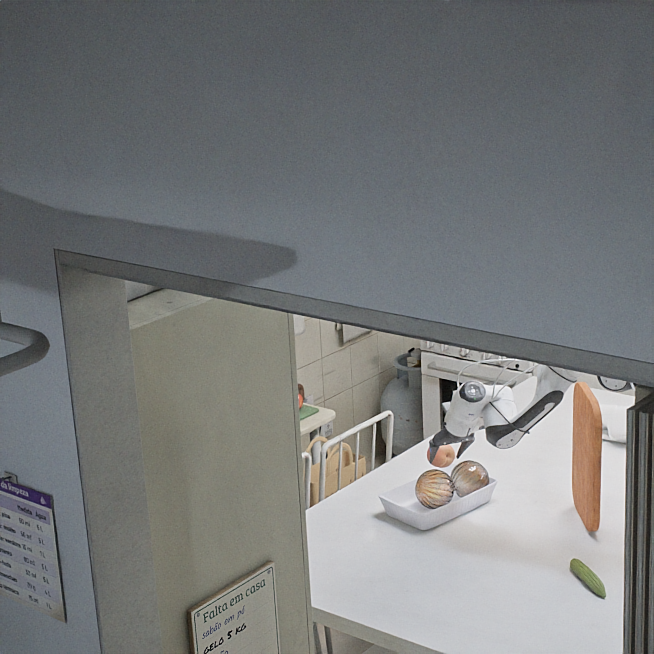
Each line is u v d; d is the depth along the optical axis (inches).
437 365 220.87
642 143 52.81
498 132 56.76
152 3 67.27
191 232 69.94
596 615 137.96
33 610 88.85
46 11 72.32
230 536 96.88
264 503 99.25
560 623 136.87
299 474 101.94
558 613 138.70
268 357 97.05
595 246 55.34
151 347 87.92
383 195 61.47
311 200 64.24
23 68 74.76
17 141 76.80
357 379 246.93
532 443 179.36
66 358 79.44
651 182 53.01
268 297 67.80
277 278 67.00
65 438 81.55
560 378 143.82
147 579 87.09
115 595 85.08
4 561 88.91
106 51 70.26
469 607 140.71
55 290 78.30
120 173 72.12
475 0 55.75
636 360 55.65
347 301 64.54
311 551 154.03
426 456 177.14
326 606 142.36
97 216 74.22
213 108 66.61
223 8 64.45
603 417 177.13
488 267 58.93
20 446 84.73
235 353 94.27
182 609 94.16
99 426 81.81
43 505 84.47
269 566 100.04
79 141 73.48
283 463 100.22
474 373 216.59
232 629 97.89
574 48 53.53
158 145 69.73
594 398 150.86
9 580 89.13
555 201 55.94
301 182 64.33
